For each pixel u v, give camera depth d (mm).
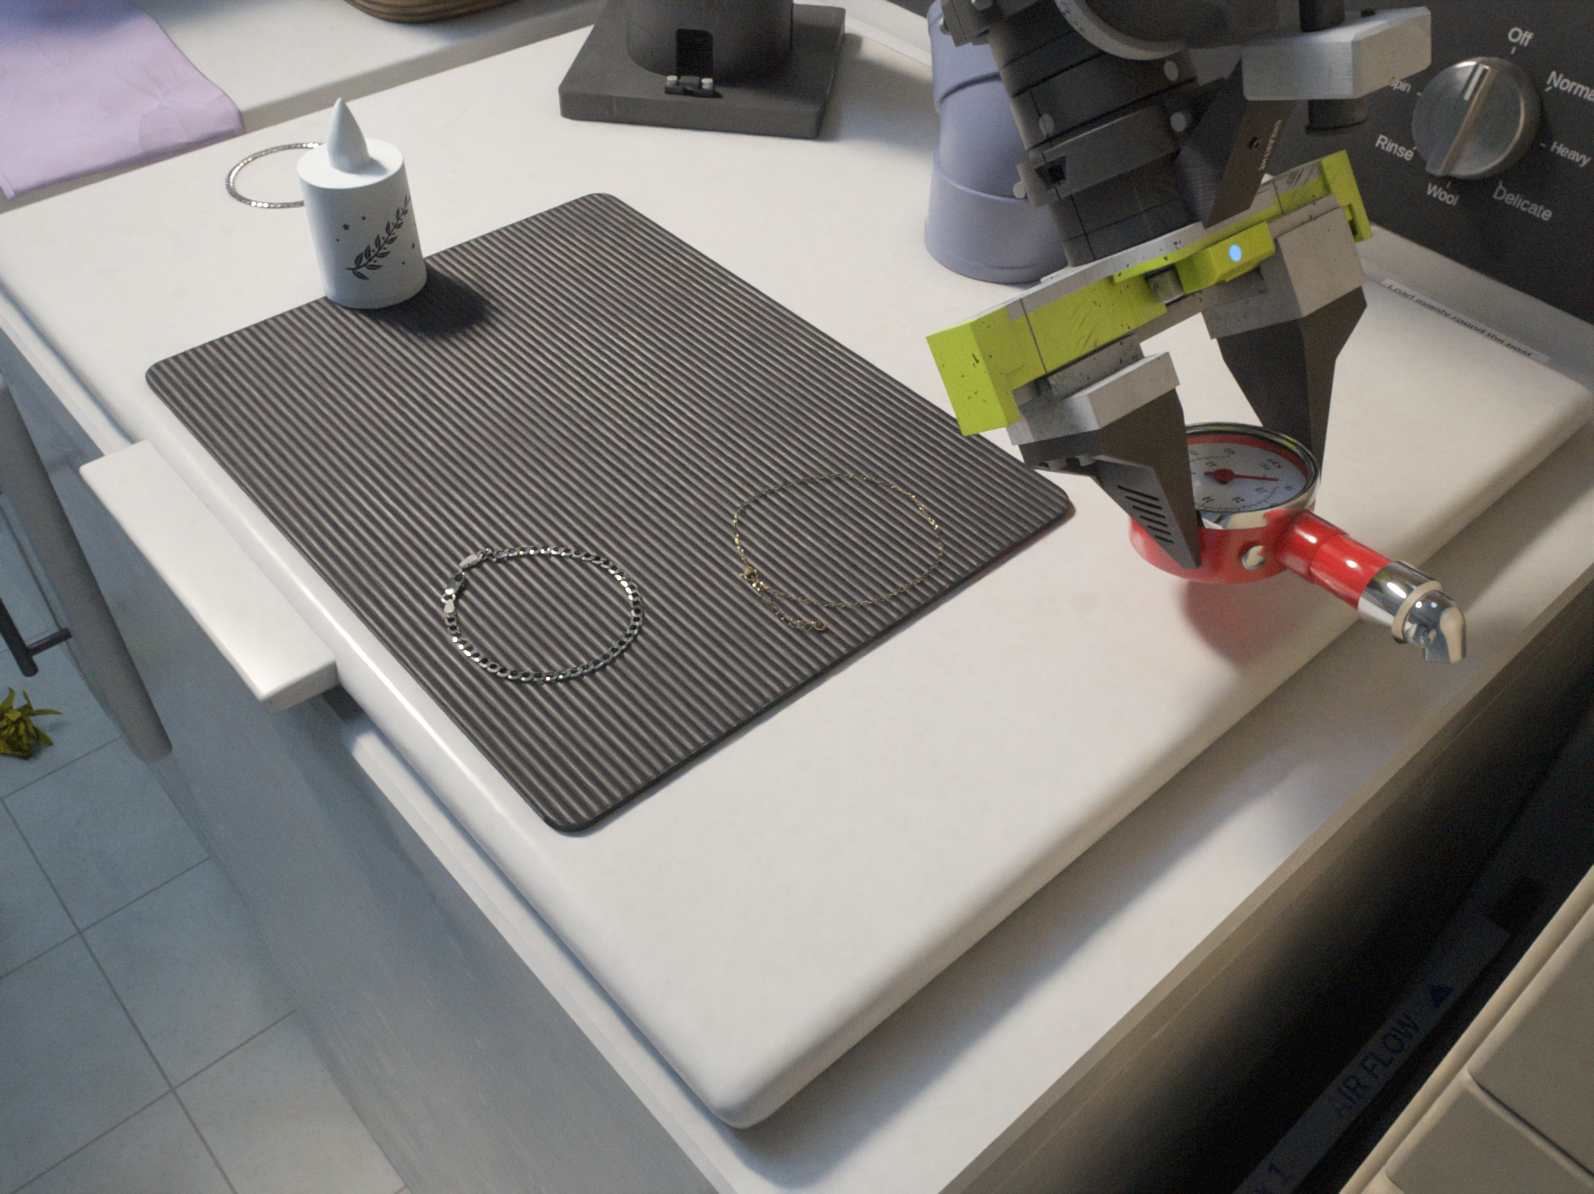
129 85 816
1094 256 432
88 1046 1355
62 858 1508
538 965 418
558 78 782
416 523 510
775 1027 376
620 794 426
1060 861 426
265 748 649
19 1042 1355
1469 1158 285
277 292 621
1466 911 1092
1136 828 458
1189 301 447
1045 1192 475
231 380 569
